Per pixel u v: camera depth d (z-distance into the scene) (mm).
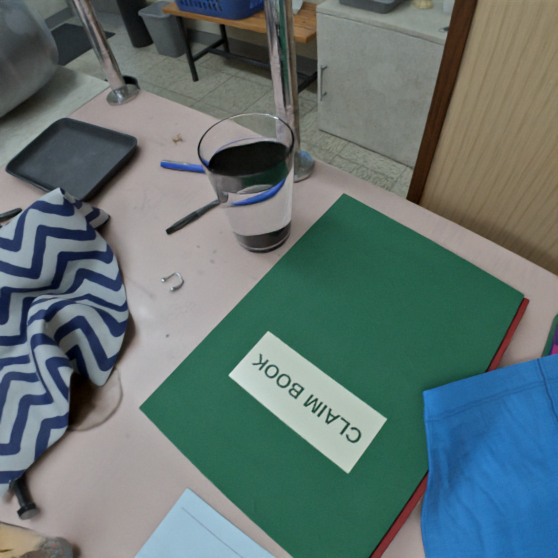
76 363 333
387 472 253
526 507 234
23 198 471
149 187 454
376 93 1422
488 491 248
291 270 349
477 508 244
